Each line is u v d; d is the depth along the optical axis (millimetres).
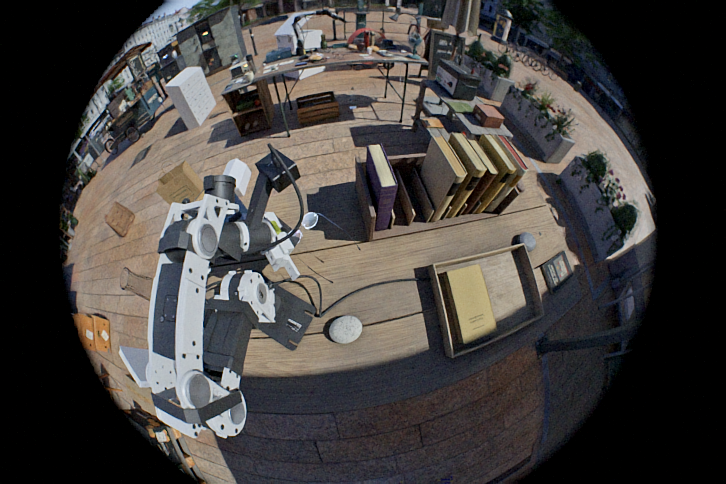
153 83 2040
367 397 382
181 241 176
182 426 82
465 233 575
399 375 407
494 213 594
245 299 302
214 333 245
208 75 3588
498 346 419
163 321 142
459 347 425
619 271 962
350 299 496
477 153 415
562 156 1736
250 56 1312
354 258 544
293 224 591
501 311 459
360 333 441
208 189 272
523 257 510
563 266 497
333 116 2035
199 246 196
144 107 2045
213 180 272
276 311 408
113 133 1897
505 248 503
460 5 885
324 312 471
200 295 186
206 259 215
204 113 2275
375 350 438
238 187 1484
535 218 601
